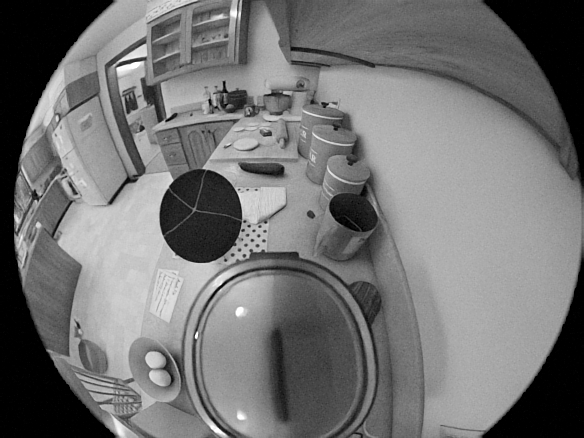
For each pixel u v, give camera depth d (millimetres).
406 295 269
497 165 98
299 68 1158
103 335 465
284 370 98
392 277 326
